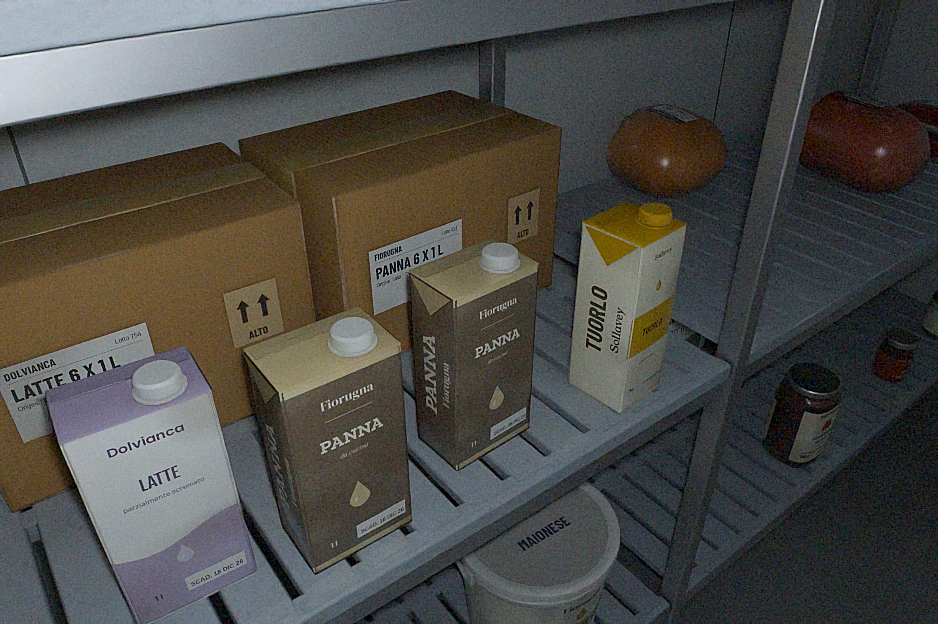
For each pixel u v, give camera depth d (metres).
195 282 0.624
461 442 0.646
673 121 1.138
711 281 0.967
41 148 0.730
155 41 0.306
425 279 0.585
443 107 0.894
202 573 0.533
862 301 0.995
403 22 0.375
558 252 1.036
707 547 1.126
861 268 0.986
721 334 0.804
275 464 0.540
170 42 0.310
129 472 0.457
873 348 1.580
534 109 1.130
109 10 0.285
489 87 0.988
